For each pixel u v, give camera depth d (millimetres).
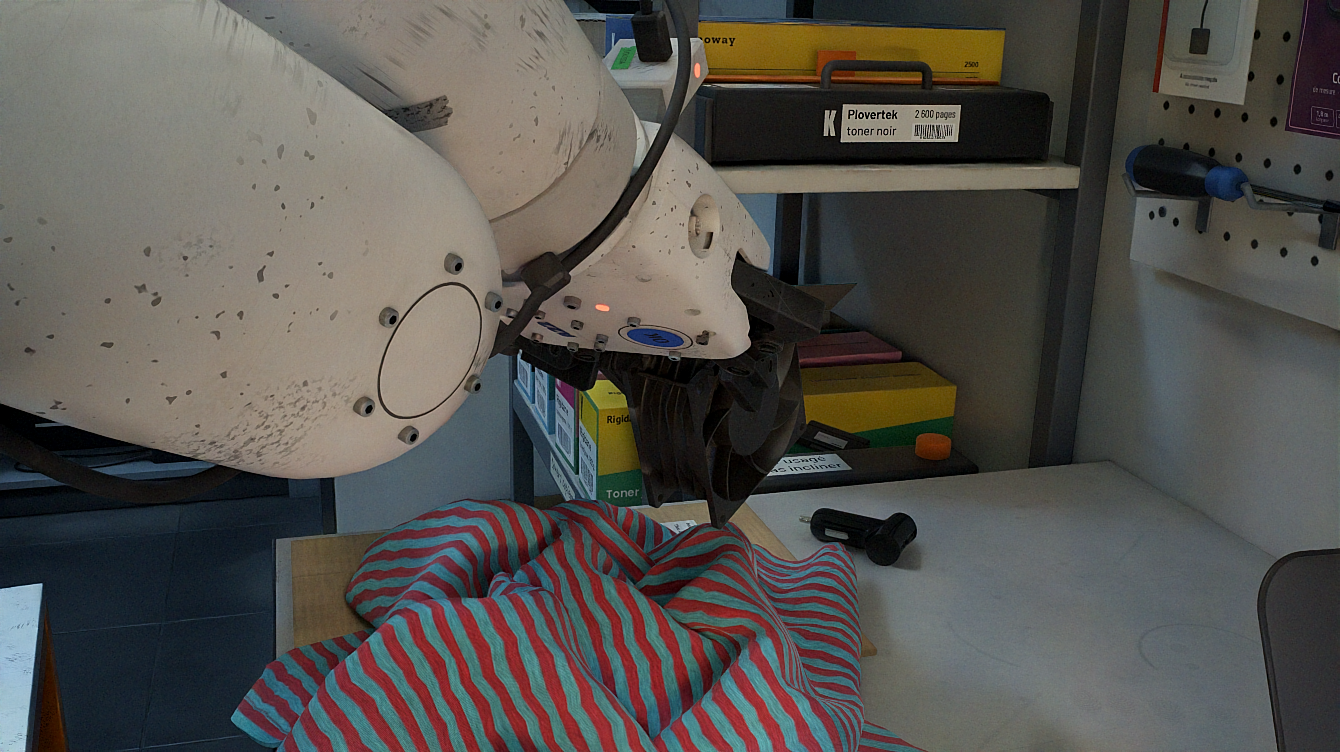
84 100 180
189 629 2456
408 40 285
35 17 175
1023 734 593
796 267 1501
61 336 190
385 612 616
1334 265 712
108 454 3063
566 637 548
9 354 188
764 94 844
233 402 219
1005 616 707
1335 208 666
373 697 505
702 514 825
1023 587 743
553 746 527
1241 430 821
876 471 1006
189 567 2716
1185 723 604
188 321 201
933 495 877
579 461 1133
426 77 296
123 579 2651
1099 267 959
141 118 185
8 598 1065
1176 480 887
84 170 181
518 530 633
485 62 304
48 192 179
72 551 2771
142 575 2672
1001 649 671
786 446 588
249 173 200
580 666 535
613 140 362
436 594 585
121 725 2129
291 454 241
